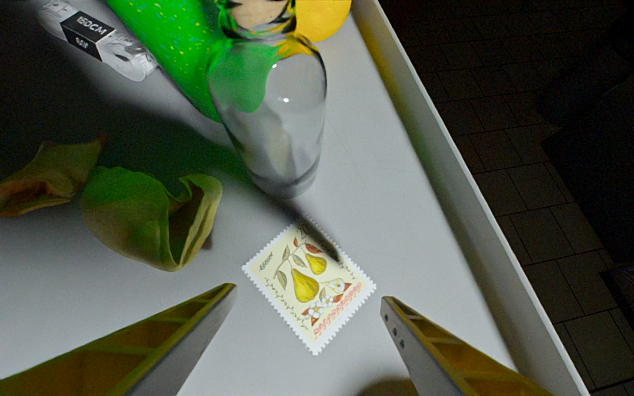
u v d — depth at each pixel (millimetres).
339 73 171
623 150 958
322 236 127
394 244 128
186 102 155
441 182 141
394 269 123
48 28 169
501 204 1122
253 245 124
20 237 120
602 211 1054
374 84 169
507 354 111
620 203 992
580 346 917
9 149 137
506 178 1175
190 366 60
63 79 157
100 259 118
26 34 170
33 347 103
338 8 156
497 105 1348
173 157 140
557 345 96
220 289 89
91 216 90
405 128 156
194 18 83
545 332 99
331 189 138
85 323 108
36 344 104
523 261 1027
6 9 178
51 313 108
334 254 124
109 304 111
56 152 123
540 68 1477
